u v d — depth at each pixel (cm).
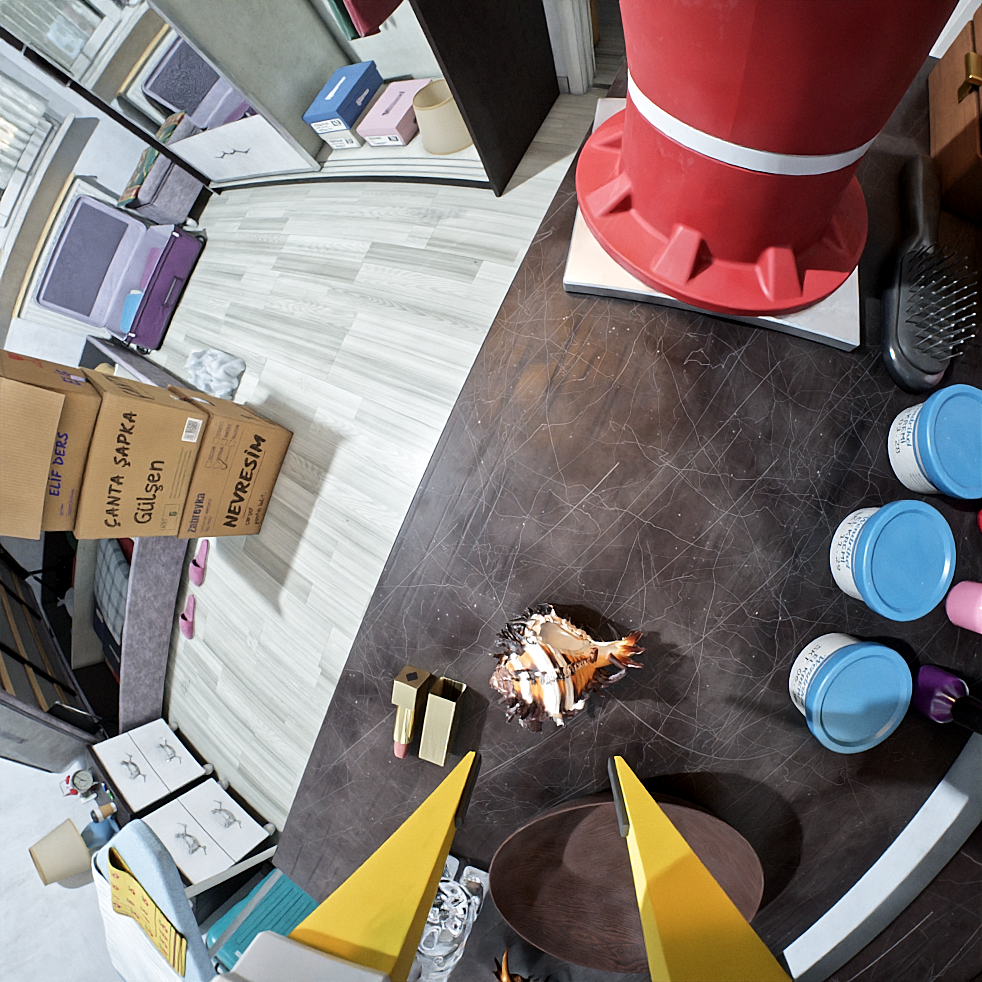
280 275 143.3
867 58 5.7
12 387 48.5
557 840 21.8
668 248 18.8
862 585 14.2
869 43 5.3
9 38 54.5
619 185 19.3
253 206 157.3
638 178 17.6
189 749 155.9
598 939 17.2
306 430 131.3
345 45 103.9
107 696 160.9
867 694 13.4
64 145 109.5
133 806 102.7
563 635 20.9
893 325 15.3
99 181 135.2
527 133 104.3
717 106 10.0
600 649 19.0
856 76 6.4
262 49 84.2
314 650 126.3
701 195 15.0
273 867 134.1
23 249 118.6
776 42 6.5
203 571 147.0
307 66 101.1
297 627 129.2
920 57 5.4
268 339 142.0
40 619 157.9
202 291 164.6
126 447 78.8
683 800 16.4
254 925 91.2
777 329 19.1
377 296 124.8
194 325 163.9
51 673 126.8
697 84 9.6
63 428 62.4
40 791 99.3
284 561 132.2
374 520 120.0
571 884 20.6
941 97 12.3
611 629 21.2
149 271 165.1
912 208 14.3
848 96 7.1
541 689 16.8
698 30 7.5
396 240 124.1
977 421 11.8
